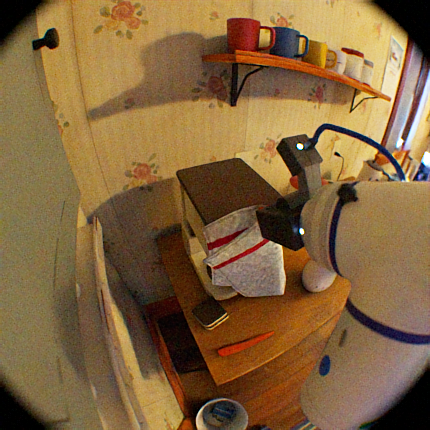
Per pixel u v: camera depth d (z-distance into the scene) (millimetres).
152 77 402
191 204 435
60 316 101
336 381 96
